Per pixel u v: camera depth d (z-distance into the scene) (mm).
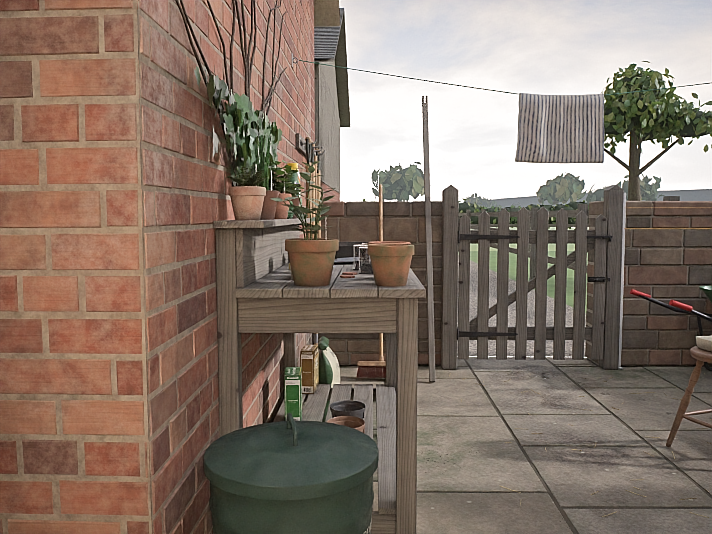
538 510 2197
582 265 4139
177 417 1322
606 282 4146
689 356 4269
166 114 1262
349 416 2113
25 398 1163
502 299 4172
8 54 1113
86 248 1135
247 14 2073
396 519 1691
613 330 4165
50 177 1128
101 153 1122
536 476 2484
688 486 2380
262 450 1324
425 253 4269
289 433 1416
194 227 1464
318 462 1285
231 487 1240
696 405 3392
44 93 1117
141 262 1137
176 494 1310
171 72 1283
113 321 1145
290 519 1226
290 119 3157
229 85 1804
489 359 4518
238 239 1643
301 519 1229
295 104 3388
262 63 2351
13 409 1163
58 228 1137
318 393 2798
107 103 1117
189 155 1411
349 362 4353
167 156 1258
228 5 1794
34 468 1169
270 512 1226
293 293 1629
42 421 1164
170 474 1272
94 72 1111
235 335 1662
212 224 1629
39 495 1175
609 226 4114
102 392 1154
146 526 1171
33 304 1146
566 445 2824
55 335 1151
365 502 1331
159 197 1213
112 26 1104
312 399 2707
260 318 1667
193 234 1444
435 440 2891
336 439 1393
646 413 3264
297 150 3481
